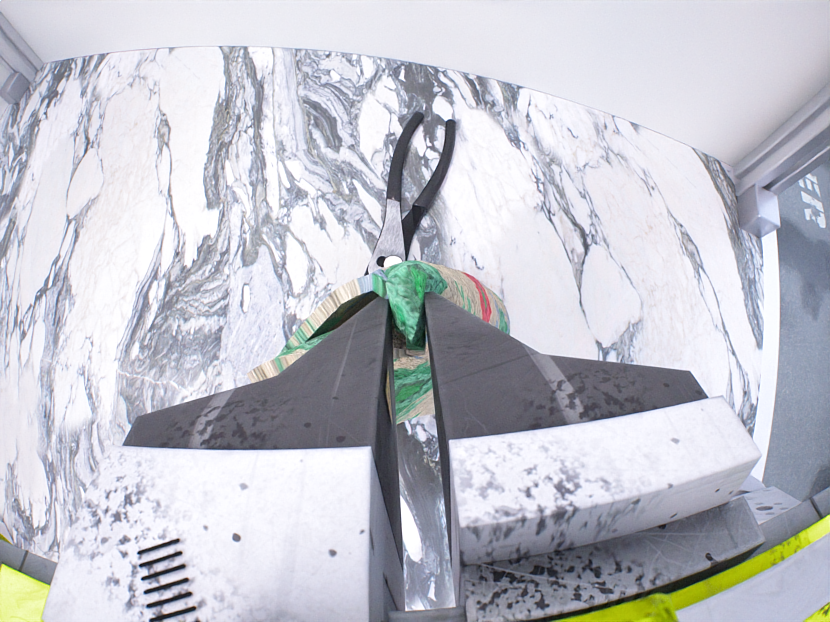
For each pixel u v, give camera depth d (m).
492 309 0.229
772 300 0.352
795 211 1.290
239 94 0.382
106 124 0.377
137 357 0.324
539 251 0.351
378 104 0.379
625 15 0.262
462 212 0.356
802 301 1.205
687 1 0.221
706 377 0.331
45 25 0.326
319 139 0.370
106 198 0.356
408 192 0.359
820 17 0.158
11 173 0.366
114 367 0.321
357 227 0.352
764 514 0.169
